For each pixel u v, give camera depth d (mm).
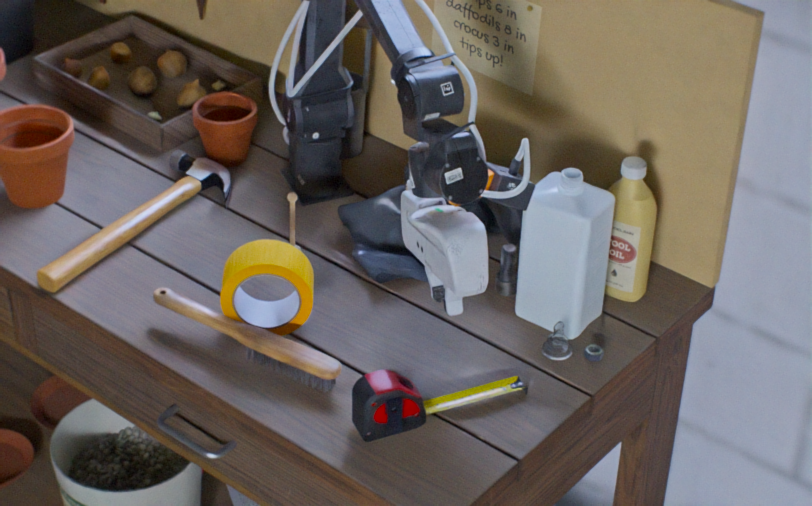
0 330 2143
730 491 2156
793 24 1760
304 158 2102
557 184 1835
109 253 2006
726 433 2112
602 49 1927
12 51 2409
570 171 1827
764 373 2020
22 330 2107
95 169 2182
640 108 1930
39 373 2837
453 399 1787
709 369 2079
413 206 1782
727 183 1896
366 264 1971
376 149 2244
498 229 2046
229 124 2136
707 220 1942
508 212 1987
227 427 1872
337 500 1789
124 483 2414
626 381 1879
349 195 2141
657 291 1982
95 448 2483
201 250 2030
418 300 1954
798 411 2012
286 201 2128
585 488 2351
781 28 1772
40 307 1972
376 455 1721
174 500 2371
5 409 2755
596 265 1859
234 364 1843
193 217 2091
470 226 1682
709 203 1927
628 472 2123
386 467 1706
